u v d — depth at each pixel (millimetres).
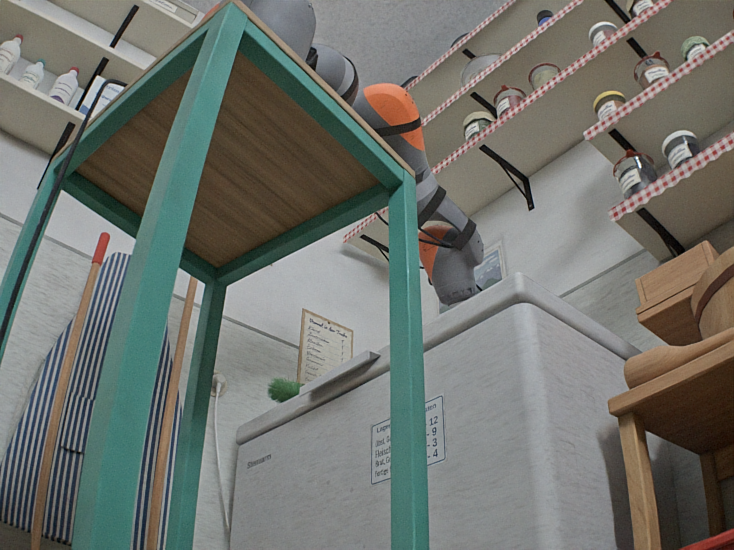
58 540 1187
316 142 841
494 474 938
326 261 2314
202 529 1508
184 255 1011
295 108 793
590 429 1003
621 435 957
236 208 948
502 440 955
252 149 850
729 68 1349
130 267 453
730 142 1198
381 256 2459
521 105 1853
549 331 1054
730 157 1236
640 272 1589
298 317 2094
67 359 1303
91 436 371
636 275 1596
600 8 1836
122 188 909
